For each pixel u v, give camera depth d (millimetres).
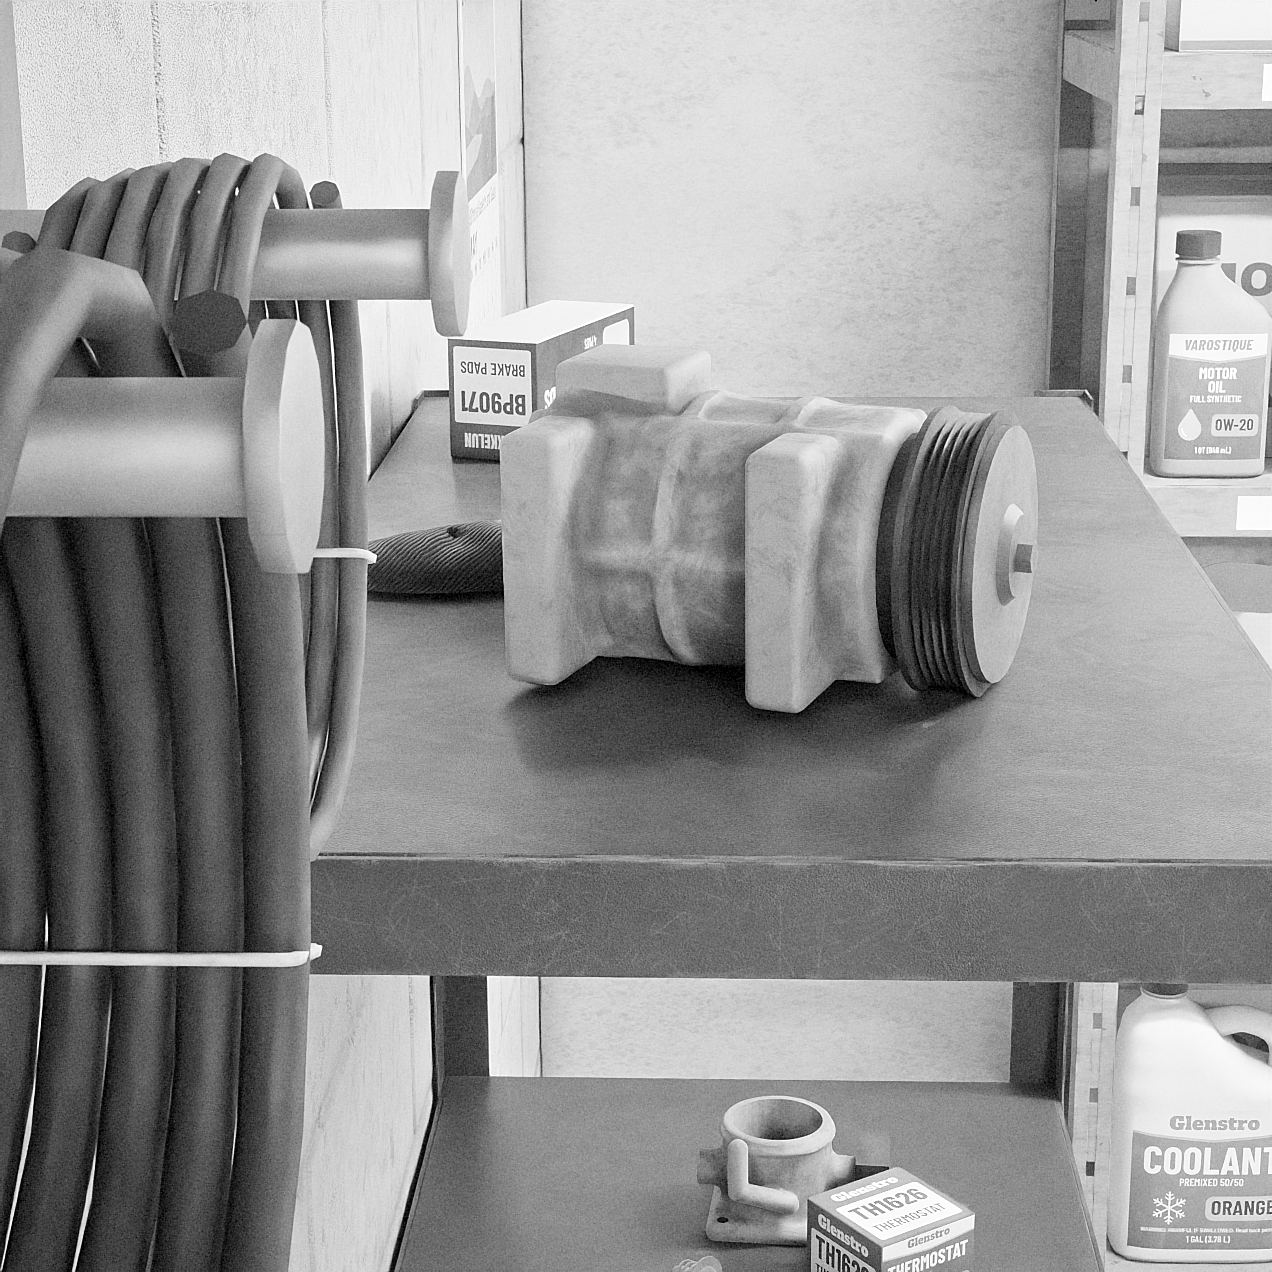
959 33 2564
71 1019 531
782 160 2606
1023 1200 1720
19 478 387
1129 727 1044
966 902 903
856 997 2857
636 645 1122
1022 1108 1852
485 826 937
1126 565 1301
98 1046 534
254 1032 527
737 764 1003
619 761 1007
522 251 2607
